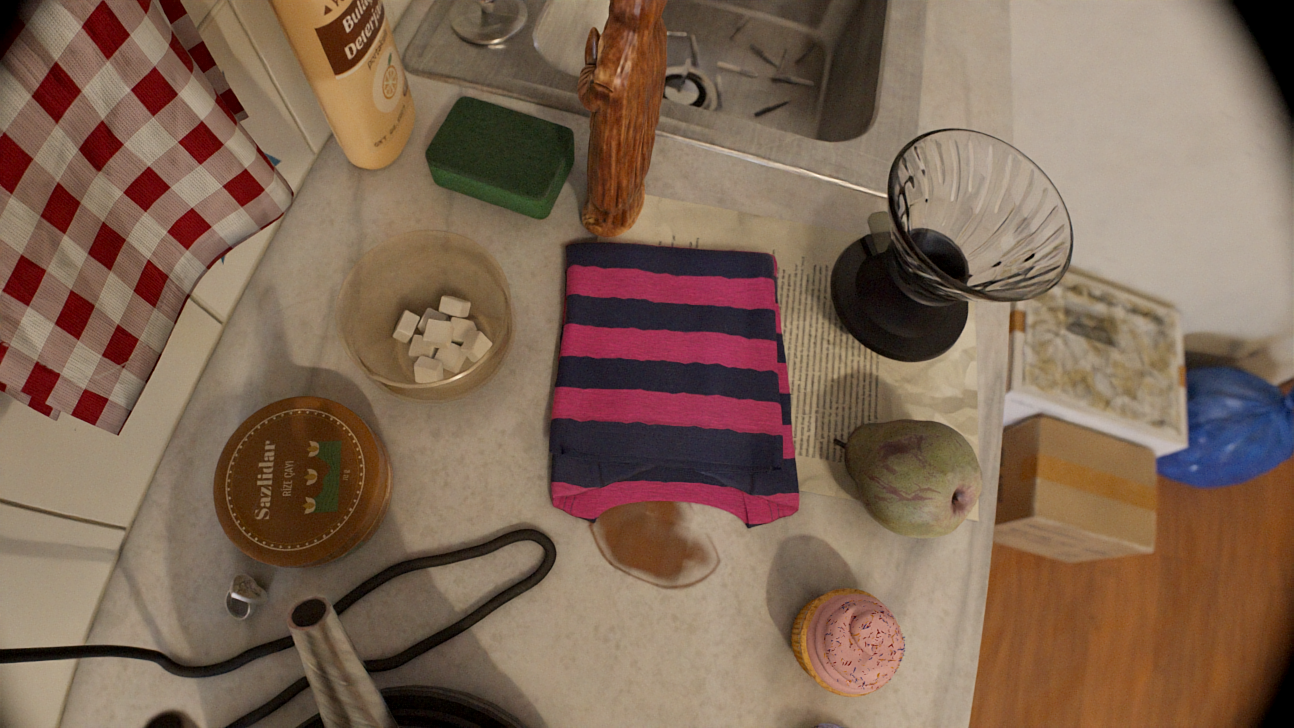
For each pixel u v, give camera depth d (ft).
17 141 0.596
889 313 1.369
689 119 1.671
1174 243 3.536
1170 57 2.507
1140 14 2.390
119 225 0.811
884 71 1.780
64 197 0.701
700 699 1.219
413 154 1.594
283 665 1.189
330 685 0.793
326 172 1.564
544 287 1.491
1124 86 2.749
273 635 1.206
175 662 1.162
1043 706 3.969
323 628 0.757
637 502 1.338
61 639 1.092
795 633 1.232
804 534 1.337
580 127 1.651
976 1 1.937
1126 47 2.563
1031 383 3.706
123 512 1.216
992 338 1.519
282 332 1.417
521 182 1.457
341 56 1.222
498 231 1.534
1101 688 4.020
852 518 1.354
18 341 0.675
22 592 0.976
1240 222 3.174
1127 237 3.641
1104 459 3.726
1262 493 4.568
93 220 0.762
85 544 1.123
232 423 1.341
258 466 1.205
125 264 0.835
